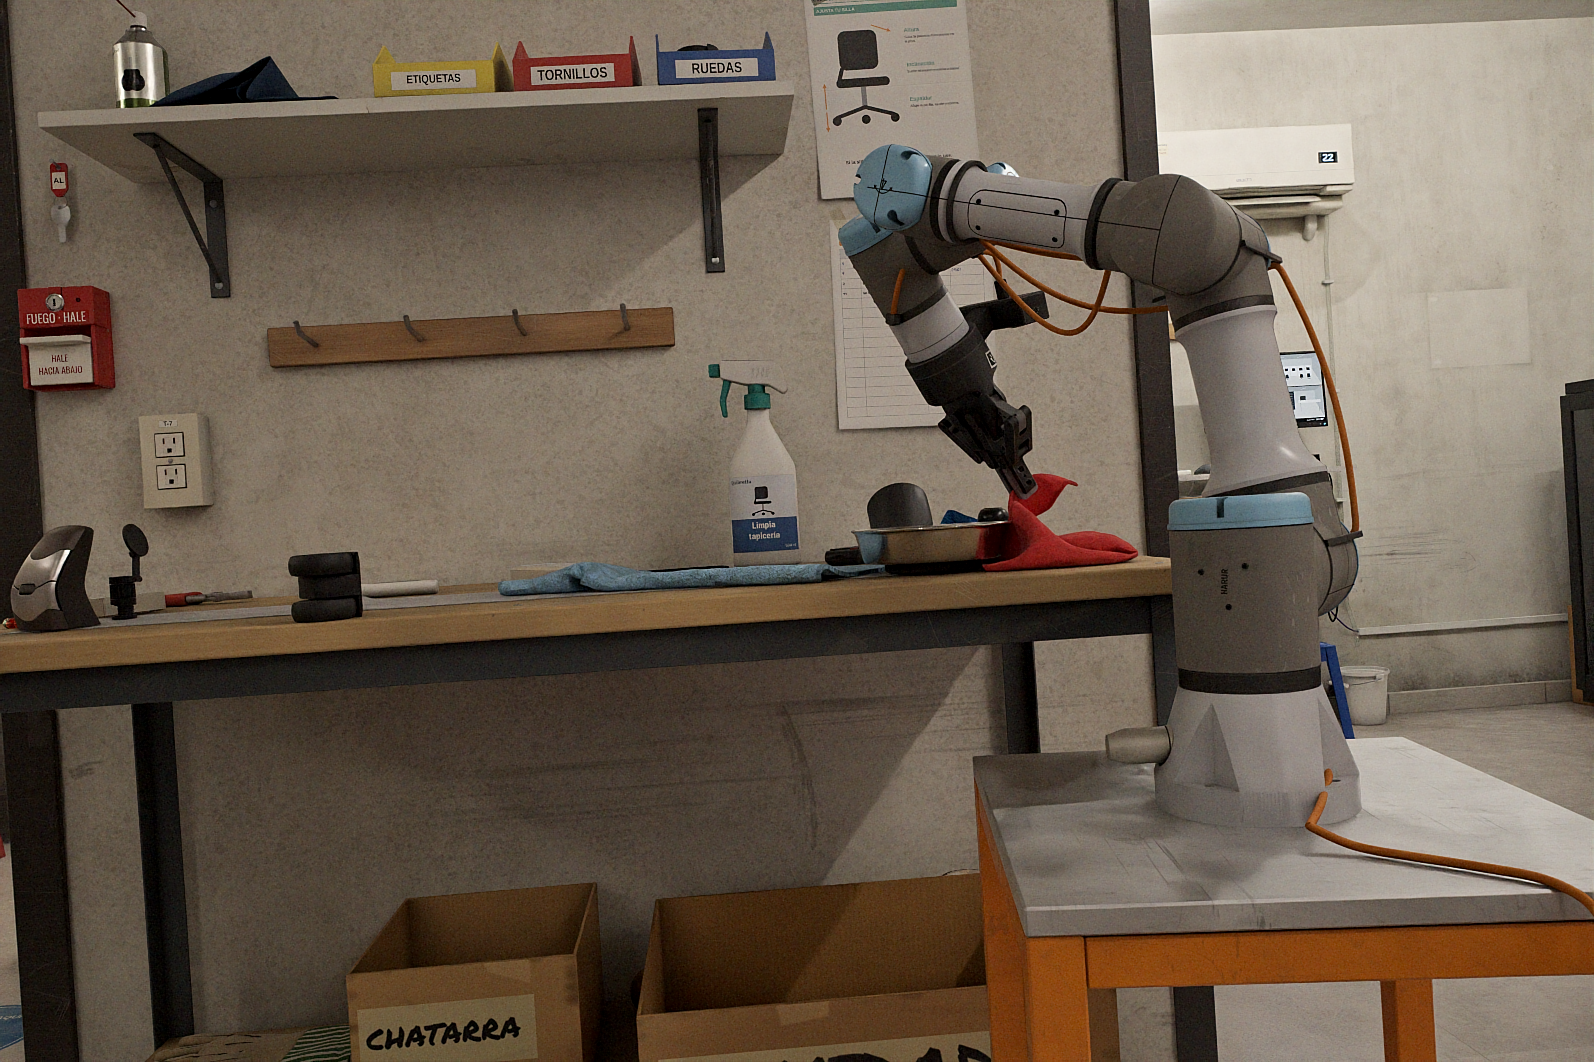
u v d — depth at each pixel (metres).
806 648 1.012
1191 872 0.665
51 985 1.533
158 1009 1.508
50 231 1.541
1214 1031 1.029
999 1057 0.985
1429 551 4.437
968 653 1.612
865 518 1.603
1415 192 4.427
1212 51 4.381
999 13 1.610
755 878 1.597
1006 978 0.984
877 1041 1.093
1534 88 4.451
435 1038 1.268
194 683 0.983
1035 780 0.909
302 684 0.988
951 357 1.086
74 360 1.502
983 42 1.609
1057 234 0.872
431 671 0.994
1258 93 4.392
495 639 0.965
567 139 1.480
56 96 1.541
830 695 1.602
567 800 1.582
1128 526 1.623
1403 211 4.425
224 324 1.554
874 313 1.602
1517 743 3.818
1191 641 0.786
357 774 1.567
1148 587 0.993
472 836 1.576
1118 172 1.620
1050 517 1.617
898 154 0.913
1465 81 4.436
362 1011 1.262
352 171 1.553
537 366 1.577
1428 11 4.309
